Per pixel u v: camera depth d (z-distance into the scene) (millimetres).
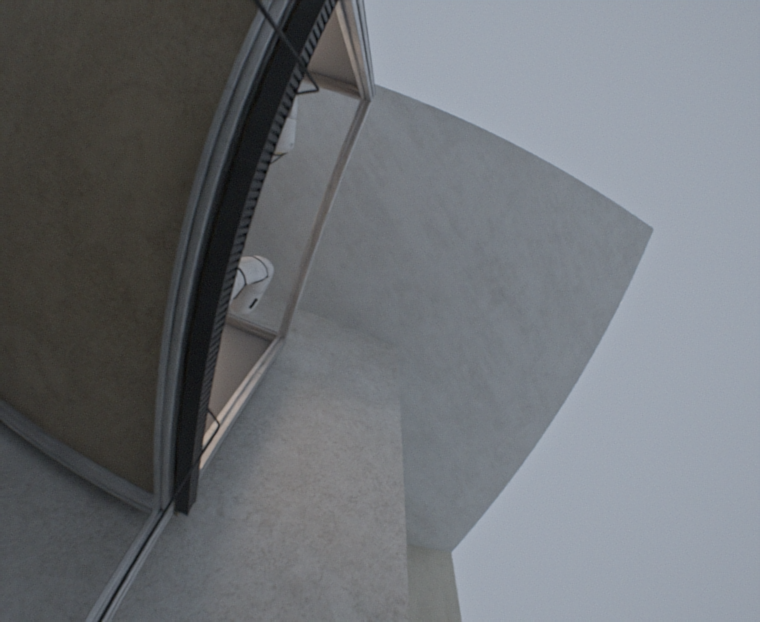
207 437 816
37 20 318
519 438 2461
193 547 630
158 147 403
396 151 1896
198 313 452
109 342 490
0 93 352
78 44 344
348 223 2021
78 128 387
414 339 2228
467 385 2323
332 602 642
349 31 642
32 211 423
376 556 808
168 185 419
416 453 2498
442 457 2509
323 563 735
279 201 1983
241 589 589
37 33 327
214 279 438
